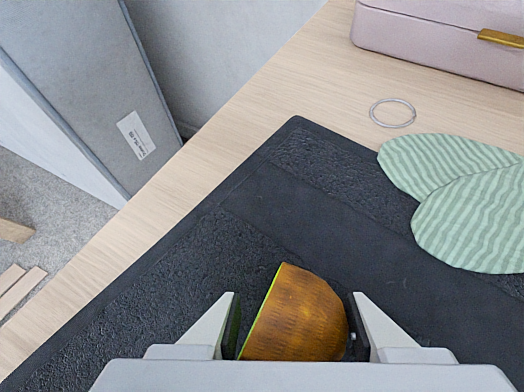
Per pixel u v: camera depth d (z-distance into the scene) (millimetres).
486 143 193
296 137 202
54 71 465
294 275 119
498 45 186
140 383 65
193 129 1043
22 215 1061
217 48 634
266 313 105
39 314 169
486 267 154
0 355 162
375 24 212
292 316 105
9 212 1071
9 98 529
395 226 171
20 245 1011
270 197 185
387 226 171
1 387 152
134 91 604
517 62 189
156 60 794
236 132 213
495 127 197
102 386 65
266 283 163
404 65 227
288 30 507
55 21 433
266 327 103
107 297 167
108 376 67
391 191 180
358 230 172
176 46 698
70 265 180
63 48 460
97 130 582
